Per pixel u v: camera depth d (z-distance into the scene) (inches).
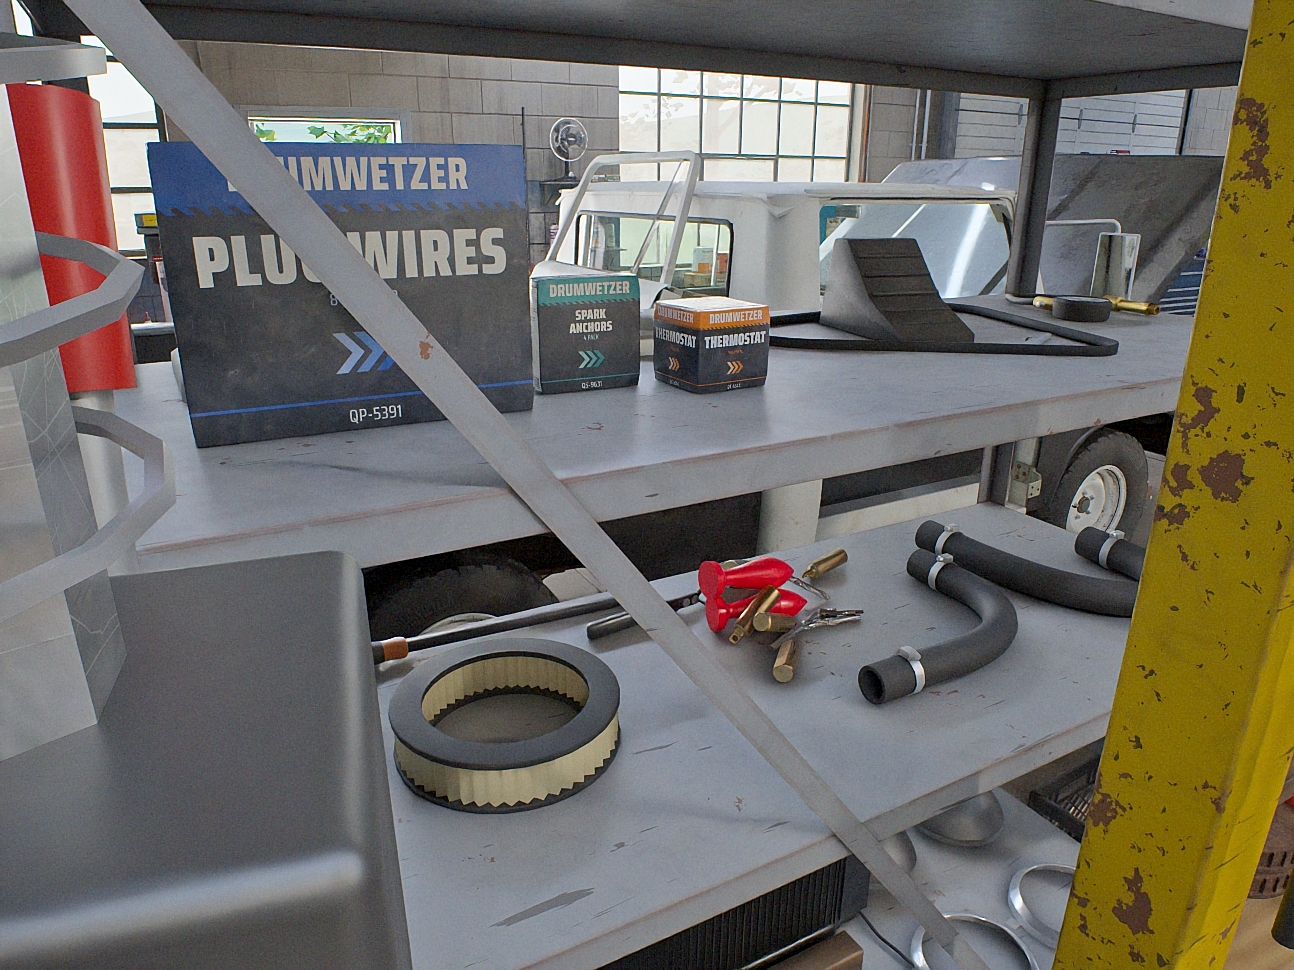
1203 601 24.34
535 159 224.48
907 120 278.34
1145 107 328.61
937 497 130.80
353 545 18.99
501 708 37.89
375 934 4.05
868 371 33.10
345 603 6.27
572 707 37.99
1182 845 26.00
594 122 229.07
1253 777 25.20
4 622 4.33
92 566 4.17
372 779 4.62
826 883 49.31
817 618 44.60
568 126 218.69
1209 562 24.01
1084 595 45.74
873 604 47.35
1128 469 151.59
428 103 207.92
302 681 5.22
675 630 24.00
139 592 6.35
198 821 4.06
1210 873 25.85
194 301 22.17
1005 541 55.70
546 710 37.77
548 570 117.76
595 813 31.56
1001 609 43.07
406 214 23.83
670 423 25.85
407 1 31.41
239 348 22.98
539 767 31.41
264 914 3.75
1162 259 133.97
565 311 28.57
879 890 56.48
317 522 18.46
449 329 25.32
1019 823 62.38
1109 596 45.25
